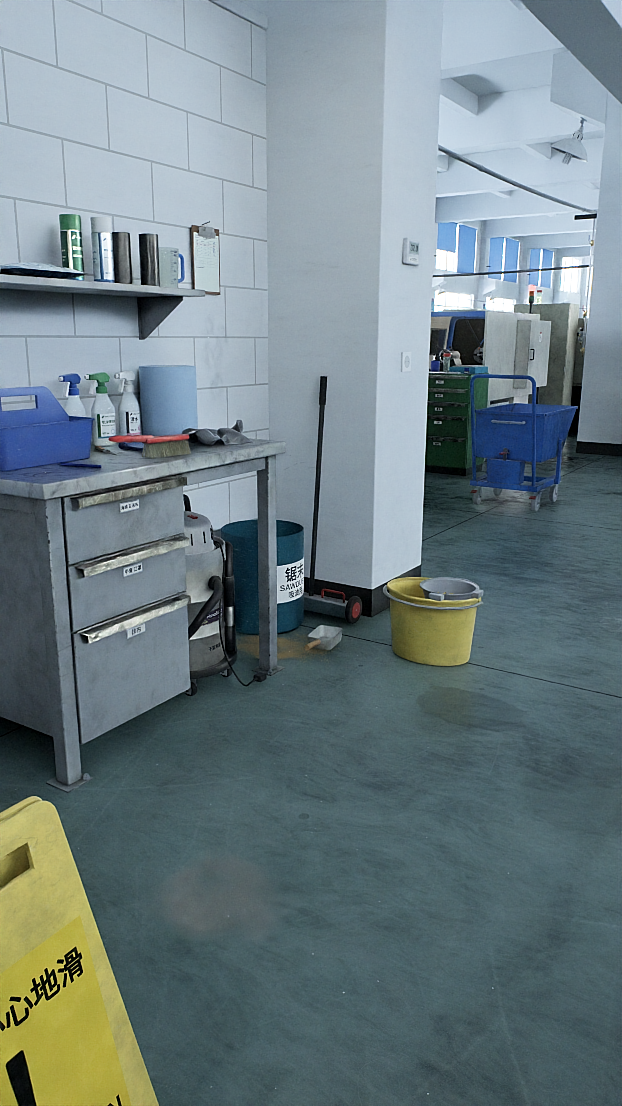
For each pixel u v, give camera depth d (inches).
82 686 87.37
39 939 40.74
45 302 101.97
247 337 136.81
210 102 121.45
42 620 87.49
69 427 91.37
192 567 106.28
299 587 134.91
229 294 131.36
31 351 101.26
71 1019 41.66
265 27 128.72
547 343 334.20
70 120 101.22
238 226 130.83
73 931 42.38
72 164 102.41
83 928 42.89
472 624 120.85
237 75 125.56
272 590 115.81
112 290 99.14
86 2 100.72
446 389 284.16
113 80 105.88
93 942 43.31
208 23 118.77
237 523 140.27
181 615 99.48
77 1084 41.49
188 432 110.88
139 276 114.54
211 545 110.33
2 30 91.91
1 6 91.39
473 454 231.54
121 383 107.94
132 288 101.20
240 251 132.13
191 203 121.13
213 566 108.31
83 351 108.10
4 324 97.52
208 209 124.40
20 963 39.74
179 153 117.62
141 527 91.46
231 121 125.90
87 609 86.39
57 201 101.32
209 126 122.00
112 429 106.59
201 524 108.27
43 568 82.39
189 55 116.52
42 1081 39.93
